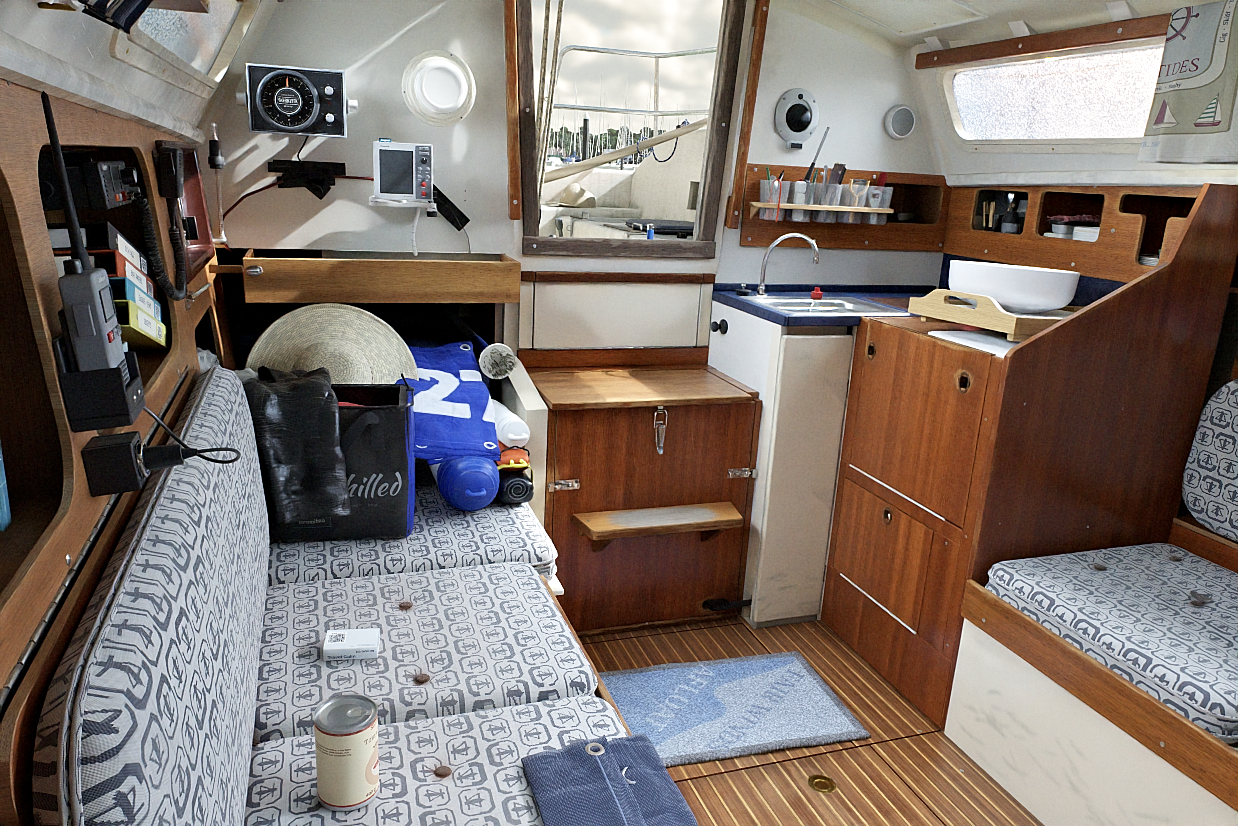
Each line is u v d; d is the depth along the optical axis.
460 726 1.201
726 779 1.764
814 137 2.511
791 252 2.585
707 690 2.057
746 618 2.413
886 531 2.127
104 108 1.081
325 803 1.028
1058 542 1.908
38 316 0.769
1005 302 1.929
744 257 2.540
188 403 1.271
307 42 2.032
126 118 1.233
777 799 1.715
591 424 2.129
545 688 1.313
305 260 1.951
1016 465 1.808
